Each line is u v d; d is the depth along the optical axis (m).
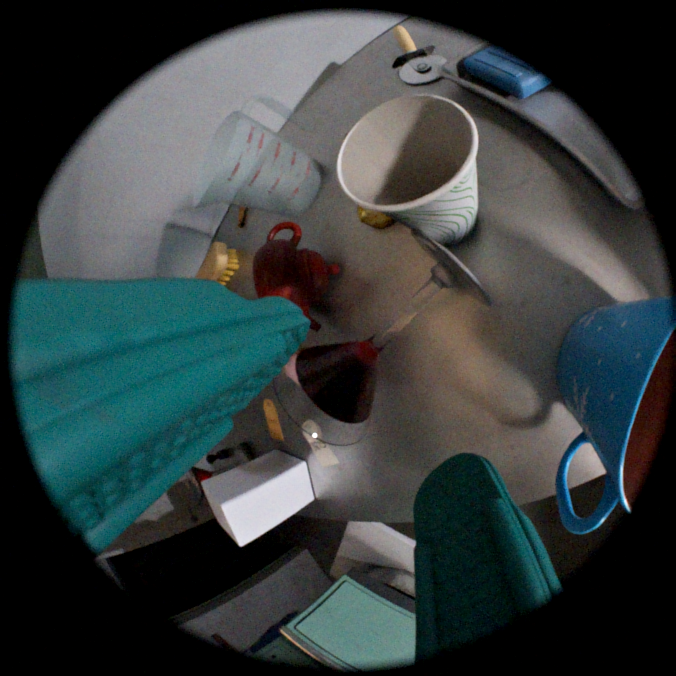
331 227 0.250
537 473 0.133
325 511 0.308
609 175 0.066
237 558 3.349
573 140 0.077
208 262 0.376
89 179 0.167
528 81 0.065
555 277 0.123
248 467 0.300
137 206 0.288
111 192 0.222
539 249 0.127
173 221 0.376
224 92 0.190
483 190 0.146
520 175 0.122
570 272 0.114
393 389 0.221
